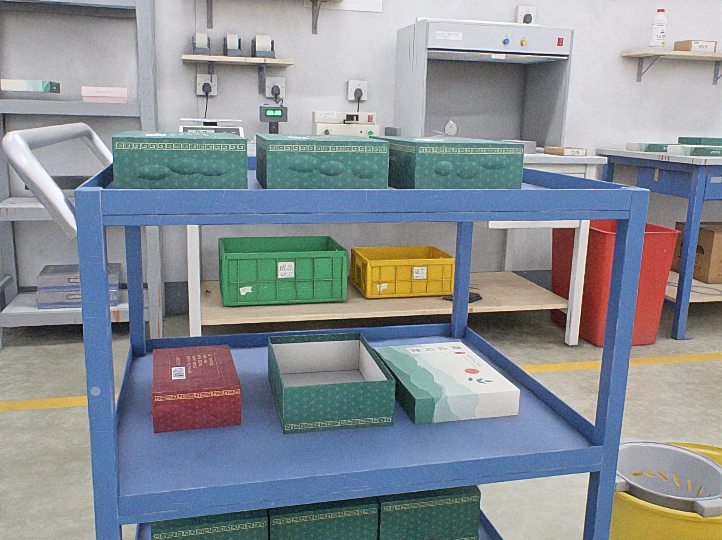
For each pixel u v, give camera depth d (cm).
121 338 285.9
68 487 173.4
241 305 273.5
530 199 79.0
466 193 76.9
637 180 333.1
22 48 281.1
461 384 104.3
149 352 126.0
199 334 250.4
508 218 78.9
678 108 360.7
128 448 90.3
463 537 106.4
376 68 317.8
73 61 286.6
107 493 74.4
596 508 91.2
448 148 91.9
